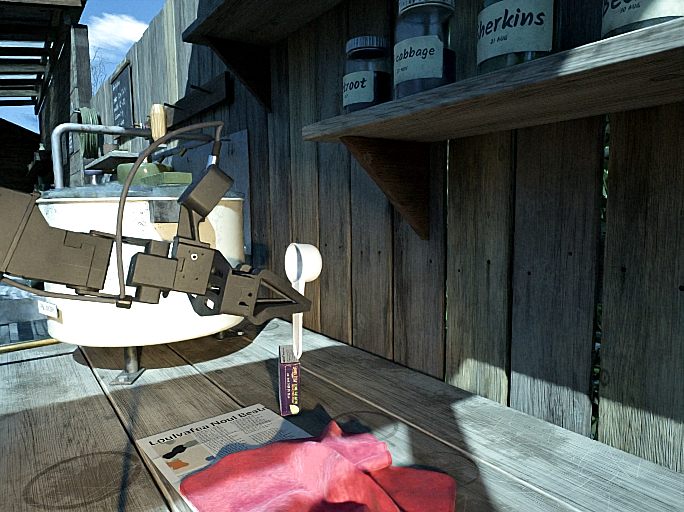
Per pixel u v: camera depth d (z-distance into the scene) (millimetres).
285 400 637
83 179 3618
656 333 538
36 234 385
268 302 524
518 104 496
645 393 552
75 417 648
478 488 473
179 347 971
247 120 1384
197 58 1671
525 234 666
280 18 1028
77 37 3524
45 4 3330
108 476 503
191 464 521
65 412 665
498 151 693
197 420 633
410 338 876
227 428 606
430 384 750
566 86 423
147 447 560
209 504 446
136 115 2445
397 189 753
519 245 675
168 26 1914
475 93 467
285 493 461
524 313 677
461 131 670
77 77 3547
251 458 523
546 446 553
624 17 411
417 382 760
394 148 743
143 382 775
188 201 441
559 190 621
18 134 6644
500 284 707
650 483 477
